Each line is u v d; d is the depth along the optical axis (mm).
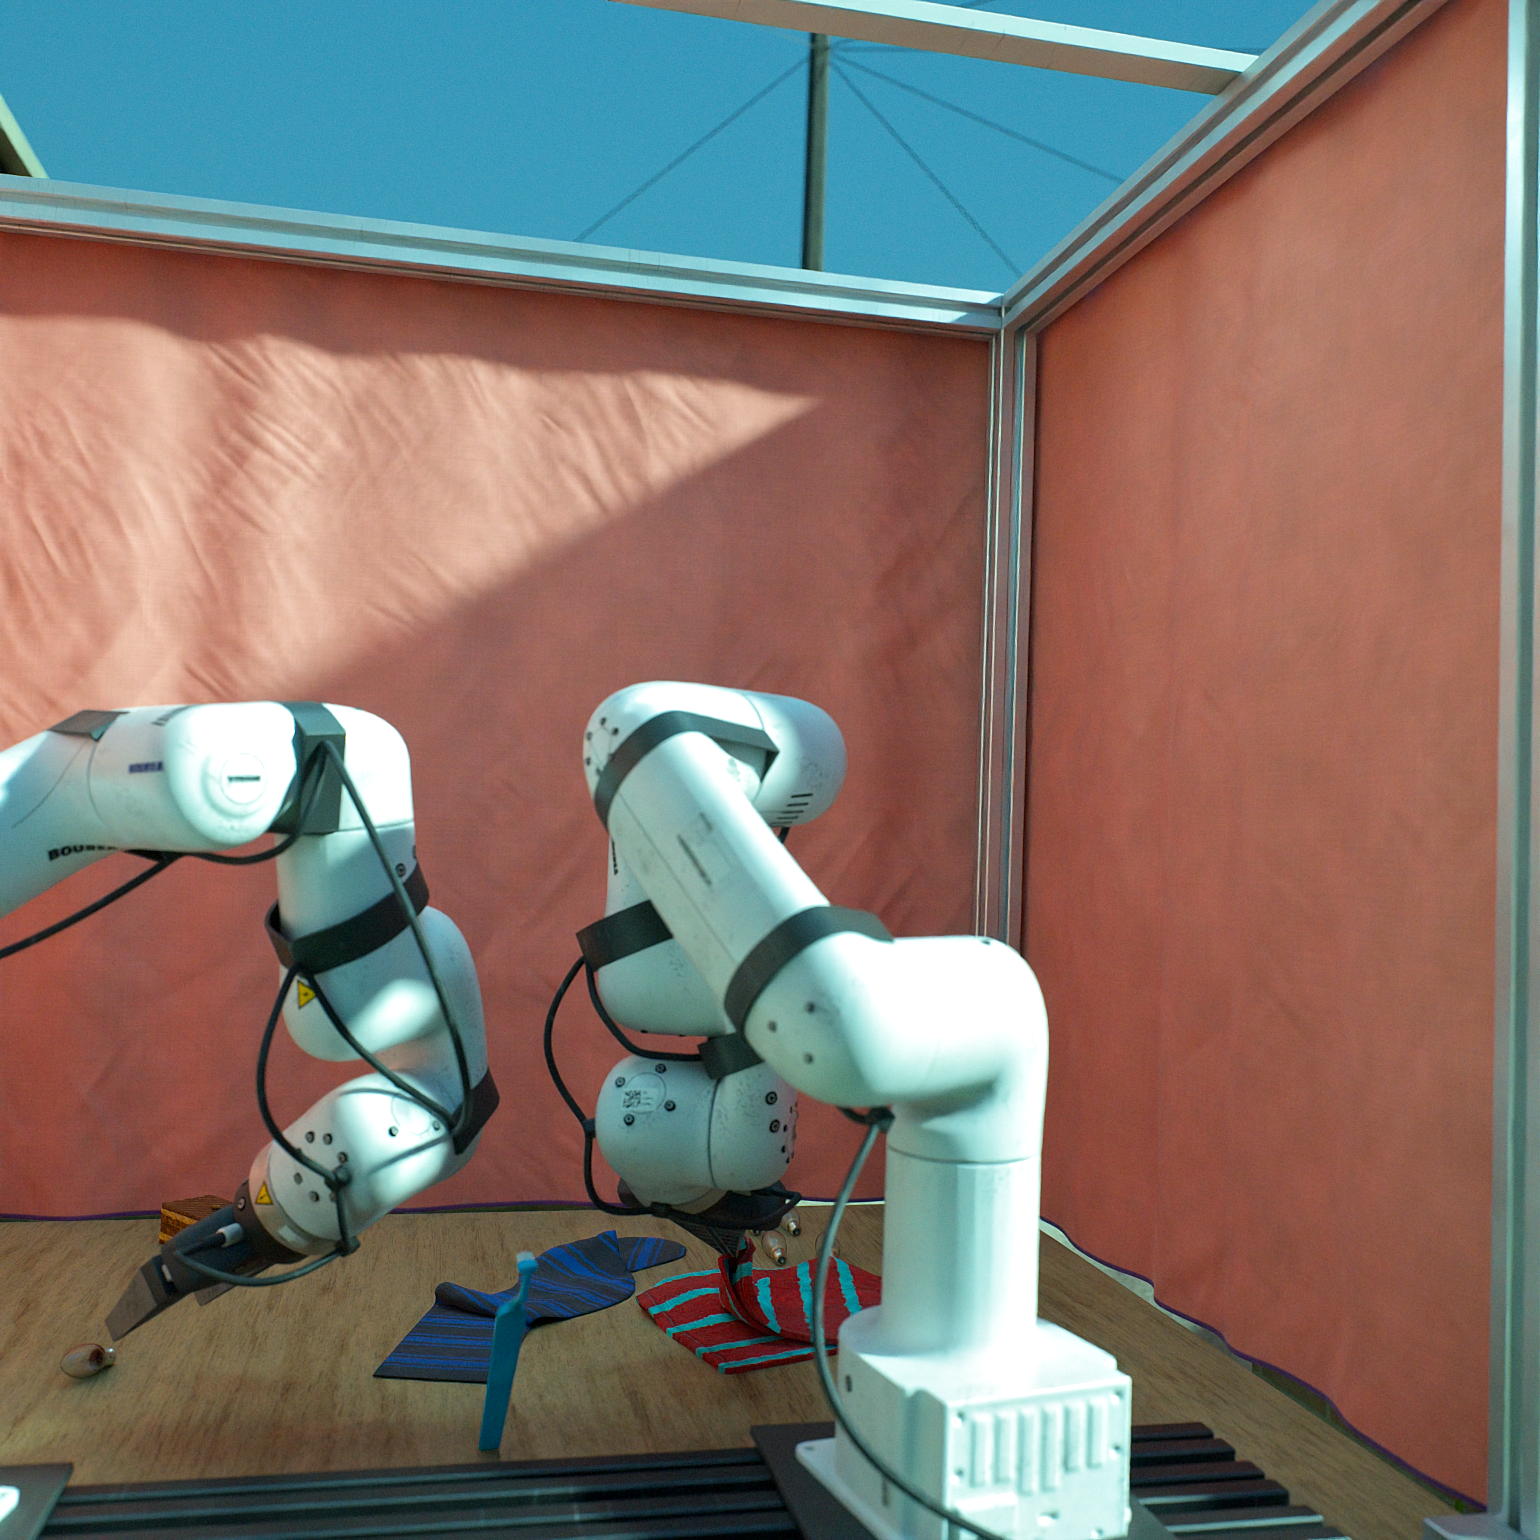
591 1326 1134
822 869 1557
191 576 1434
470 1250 1324
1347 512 1050
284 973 849
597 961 933
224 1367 1024
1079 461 1487
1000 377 1561
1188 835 1226
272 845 1434
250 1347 1064
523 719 1499
